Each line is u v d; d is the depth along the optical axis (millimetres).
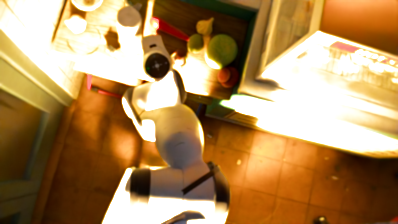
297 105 1260
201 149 768
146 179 713
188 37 1361
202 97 1671
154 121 845
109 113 2032
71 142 1982
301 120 1522
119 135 2023
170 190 711
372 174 2205
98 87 2043
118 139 2019
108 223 1264
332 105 1278
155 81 1016
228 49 1289
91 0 1341
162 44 1129
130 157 2015
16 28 1007
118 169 1997
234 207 2059
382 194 2197
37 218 1903
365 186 2188
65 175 1954
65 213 1927
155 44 1127
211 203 730
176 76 1047
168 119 795
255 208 2075
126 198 719
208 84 1370
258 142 2131
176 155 747
